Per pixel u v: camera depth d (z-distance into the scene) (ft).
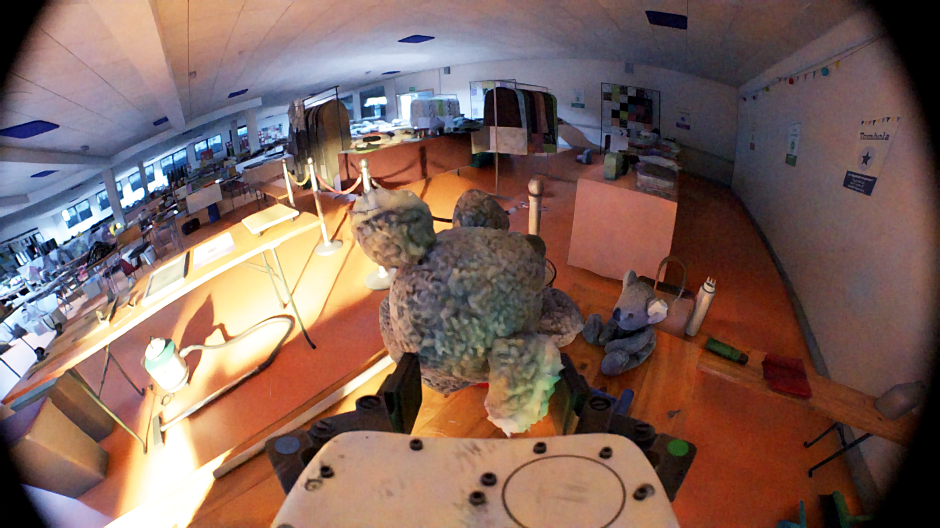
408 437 0.258
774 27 3.210
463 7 10.269
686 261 7.785
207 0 3.352
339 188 16.982
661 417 1.466
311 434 0.303
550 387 0.409
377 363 2.064
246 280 8.116
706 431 3.051
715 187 17.172
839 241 2.720
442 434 1.615
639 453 0.198
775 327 4.406
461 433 1.617
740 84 11.456
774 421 2.456
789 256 5.699
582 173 17.532
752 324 4.802
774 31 3.393
